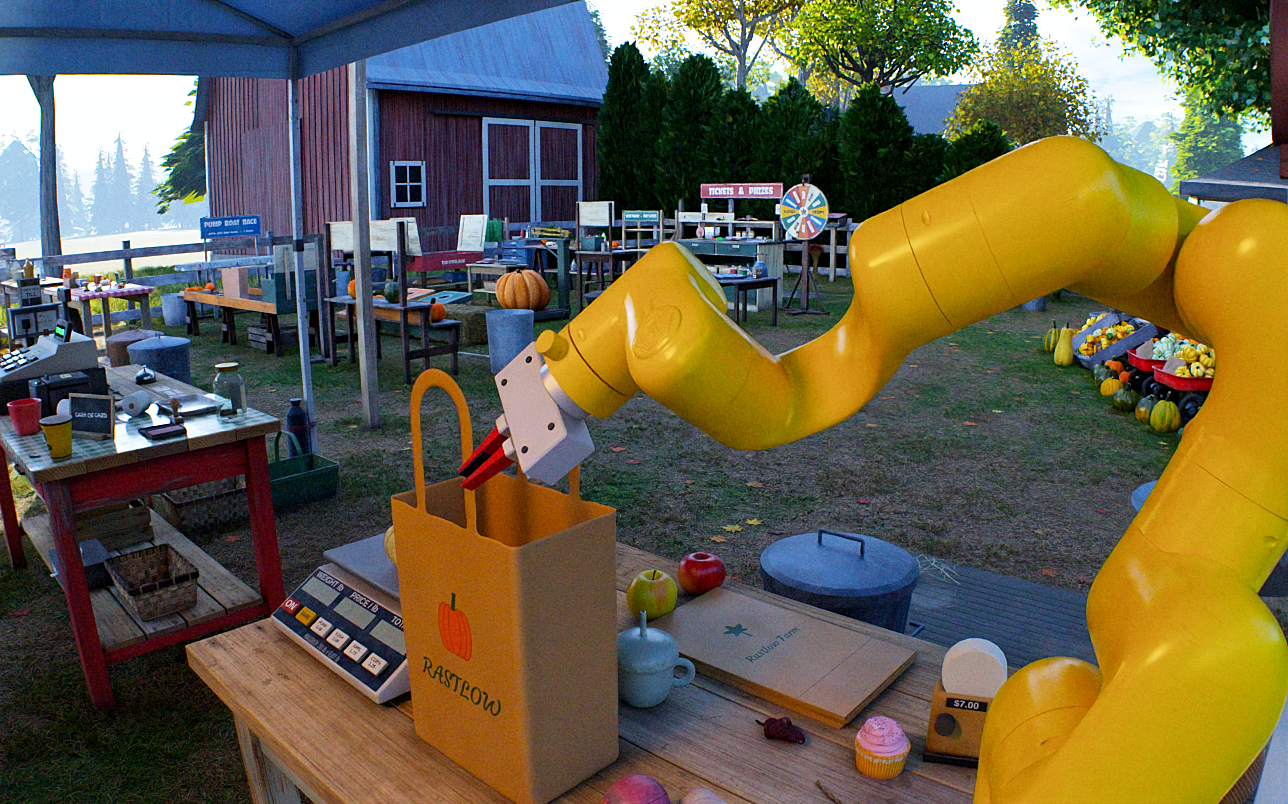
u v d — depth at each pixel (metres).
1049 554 3.274
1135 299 0.505
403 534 0.895
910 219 0.478
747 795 0.860
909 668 1.104
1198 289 0.387
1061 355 7.326
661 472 4.484
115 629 2.275
